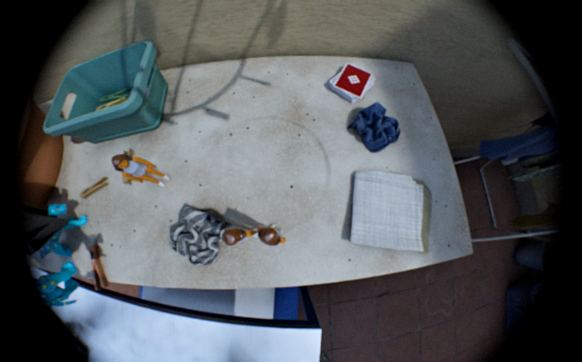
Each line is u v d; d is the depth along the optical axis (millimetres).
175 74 358
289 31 326
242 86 349
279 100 341
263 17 292
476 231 1060
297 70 364
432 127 337
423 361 828
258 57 385
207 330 292
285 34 332
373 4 266
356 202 280
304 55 388
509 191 1151
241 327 296
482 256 1011
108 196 281
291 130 323
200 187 291
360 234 262
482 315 896
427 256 269
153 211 278
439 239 277
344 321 911
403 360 837
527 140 233
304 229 278
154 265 254
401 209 276
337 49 373
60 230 227
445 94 517
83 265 244
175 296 647
